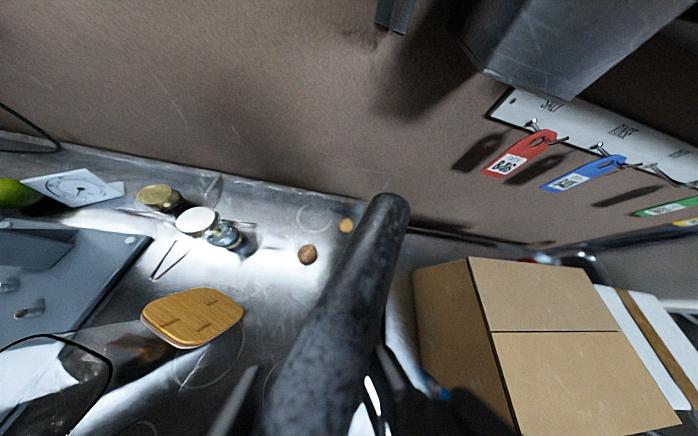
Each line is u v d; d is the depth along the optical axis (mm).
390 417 64
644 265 480
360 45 172
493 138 256
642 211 326
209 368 244
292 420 61
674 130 225
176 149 328
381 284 83
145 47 187
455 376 252
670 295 436
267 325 285
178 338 189
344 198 402
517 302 243
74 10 165
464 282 261
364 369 74
